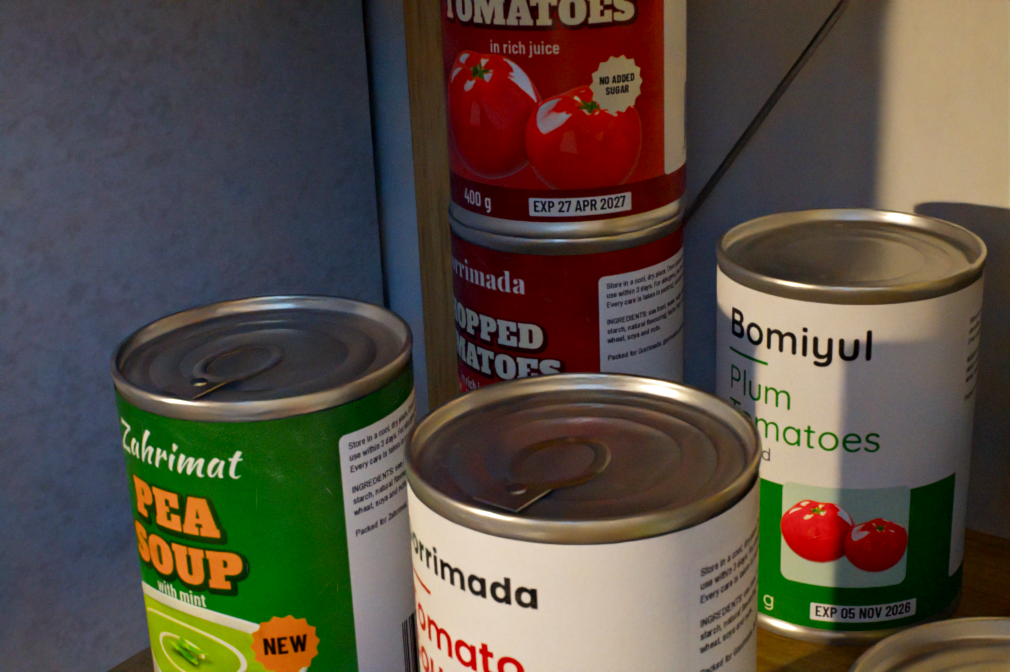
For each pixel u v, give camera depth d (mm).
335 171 611
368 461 372
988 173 490
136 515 386
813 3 508
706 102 544
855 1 499
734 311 435
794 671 436
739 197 548
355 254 630
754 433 325
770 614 454
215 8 546
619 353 475
